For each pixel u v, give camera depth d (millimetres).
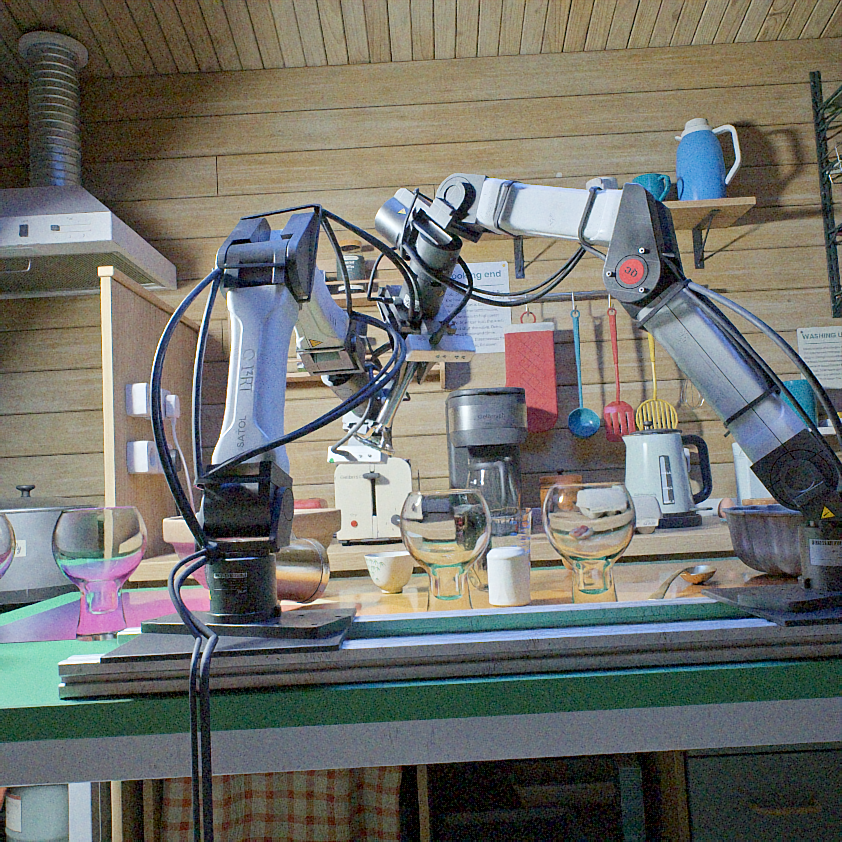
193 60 2232
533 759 2112
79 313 2219
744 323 2197
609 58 2260
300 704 664
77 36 2137
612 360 2192
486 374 2193
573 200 905
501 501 1769
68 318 2218
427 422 2185
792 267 2207
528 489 2167
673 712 674
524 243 2221
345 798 1573
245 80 2266
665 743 672
